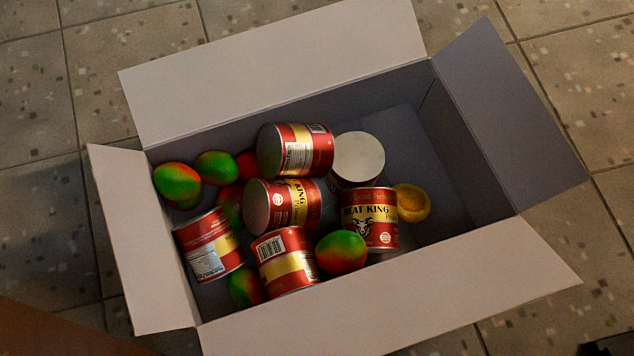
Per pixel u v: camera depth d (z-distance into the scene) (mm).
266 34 899
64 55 1168
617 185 983
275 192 866
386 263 795
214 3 1191
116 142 1081
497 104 840
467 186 944
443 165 1008
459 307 723
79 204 1035
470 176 922
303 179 916
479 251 779
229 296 946
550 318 906
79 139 1088
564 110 1045
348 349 711
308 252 859
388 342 707
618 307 906
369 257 959
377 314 739
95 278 980
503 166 834
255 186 891
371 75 919
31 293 977
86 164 1066
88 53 1163
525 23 1122
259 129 963
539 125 794
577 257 941
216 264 873
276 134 885
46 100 1126
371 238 875
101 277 980
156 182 863
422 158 1019
